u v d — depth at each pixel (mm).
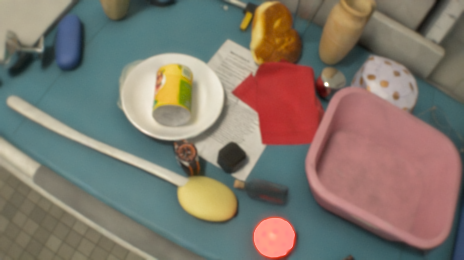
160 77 757
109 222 497
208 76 830
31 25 846
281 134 817
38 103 771
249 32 952
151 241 493
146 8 947
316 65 931
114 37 886
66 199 504
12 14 856
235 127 812
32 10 870
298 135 822
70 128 742
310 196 760
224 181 750
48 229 1154
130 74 792
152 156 754
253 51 842
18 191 1196
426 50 912
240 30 951
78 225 1181
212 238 691
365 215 636
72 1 908
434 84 1181
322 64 936
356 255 710
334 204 644
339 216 747
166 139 776
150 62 820
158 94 735
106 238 1177
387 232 633
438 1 871
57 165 712
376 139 831
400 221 753
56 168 709
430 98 944
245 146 794
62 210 1196
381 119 791
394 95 828
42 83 796
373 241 728
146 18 929
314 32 988
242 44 928
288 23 872
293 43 892
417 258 720
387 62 882
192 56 889
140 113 780
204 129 753
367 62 889
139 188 717
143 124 757
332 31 828
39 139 731
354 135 842
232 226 708
